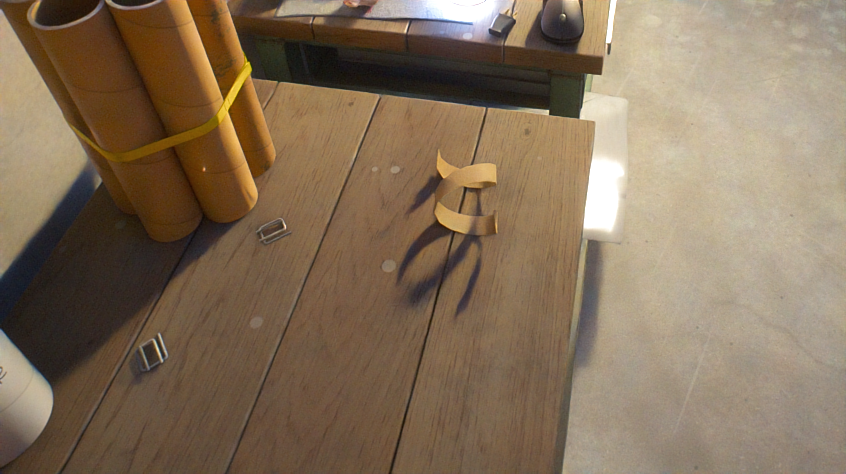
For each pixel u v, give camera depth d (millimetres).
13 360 645
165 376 715
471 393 701
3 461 659
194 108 723
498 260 800
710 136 1954
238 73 789
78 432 681
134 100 699
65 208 940
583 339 1565
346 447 669
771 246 1721
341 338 740
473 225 828
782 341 1562
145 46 663
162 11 649
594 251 1713
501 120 940
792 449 1415
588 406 1470
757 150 1920
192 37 689
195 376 715
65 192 936
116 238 822
